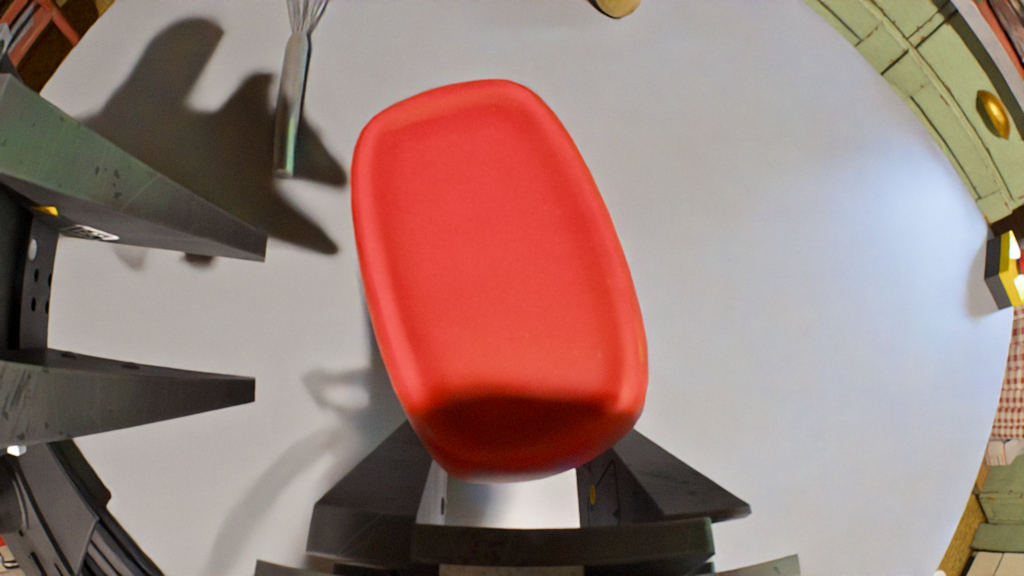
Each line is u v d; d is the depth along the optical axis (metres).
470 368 0.081
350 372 0.286
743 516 0.079
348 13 0.337
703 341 0.310
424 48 0.335
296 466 0.271
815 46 0.385
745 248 0.327
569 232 0.087
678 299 0.314
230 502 0.260
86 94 0.305
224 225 0.113
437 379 0.080
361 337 0.291
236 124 0.311
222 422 0.271
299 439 0.275
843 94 0.376
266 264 0.294
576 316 0.083
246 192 0.302
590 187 0.089
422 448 0.114
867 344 0.323
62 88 0.304
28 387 0.055
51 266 0.093
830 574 0.282
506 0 0.352
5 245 0.064
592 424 0.077
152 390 0.089
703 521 0.073
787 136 0.353
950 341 0.336
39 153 0.056
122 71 0.313
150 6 0.329
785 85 0.365
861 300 0.330
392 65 0.330
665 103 0.344
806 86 0.369
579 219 0.088
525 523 0.277
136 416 0.083
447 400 0.079
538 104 0.093
